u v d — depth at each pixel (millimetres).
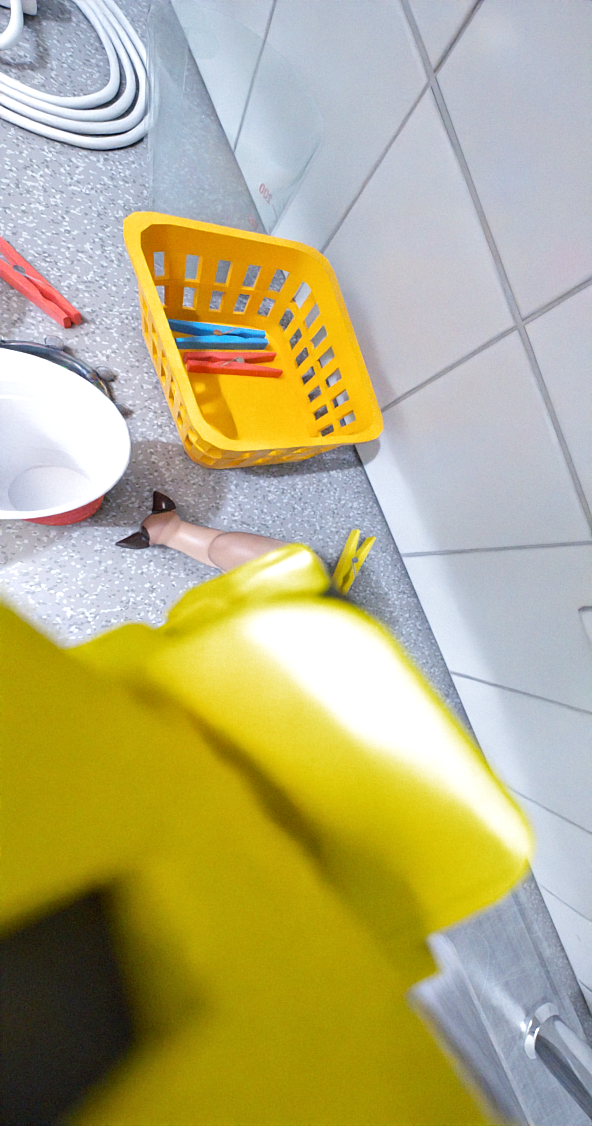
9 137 232
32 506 217
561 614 228
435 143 181
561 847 314
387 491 311
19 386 144
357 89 201
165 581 246
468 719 351
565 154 147
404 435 271
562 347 173
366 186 218
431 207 194
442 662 344
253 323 285
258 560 51
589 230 150
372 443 302
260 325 287
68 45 252
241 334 276
